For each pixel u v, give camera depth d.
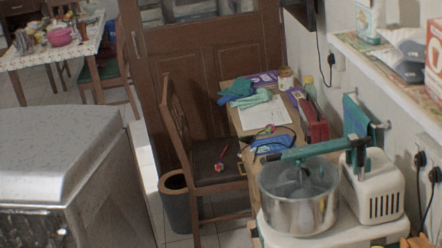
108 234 2.021
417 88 0.997
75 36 4.111
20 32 3.773
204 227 2.916
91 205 1.920
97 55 4.609
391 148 1.606
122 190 2.155
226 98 2.605
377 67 1.116
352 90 1.825
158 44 2.840
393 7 1.389
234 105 2.522
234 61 2.945
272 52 2.938
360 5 1.245
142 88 2.951
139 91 2.957
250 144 2.178
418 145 1.320
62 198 1.727
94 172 1.922
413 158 1.366
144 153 3.784
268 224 1.419
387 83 1.037
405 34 1.057
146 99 2.986
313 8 1.969
